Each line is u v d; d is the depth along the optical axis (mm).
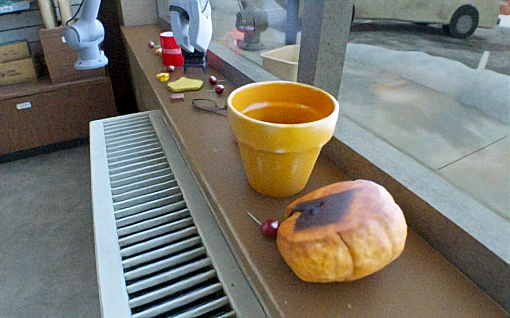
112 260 404
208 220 476
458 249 303
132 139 696
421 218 343
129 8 1501
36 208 1318
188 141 531
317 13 433
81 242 1166
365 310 269
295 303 276
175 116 617
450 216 311
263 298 302
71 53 1515
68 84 1554
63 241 1163
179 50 896
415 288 287
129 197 538
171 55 895
